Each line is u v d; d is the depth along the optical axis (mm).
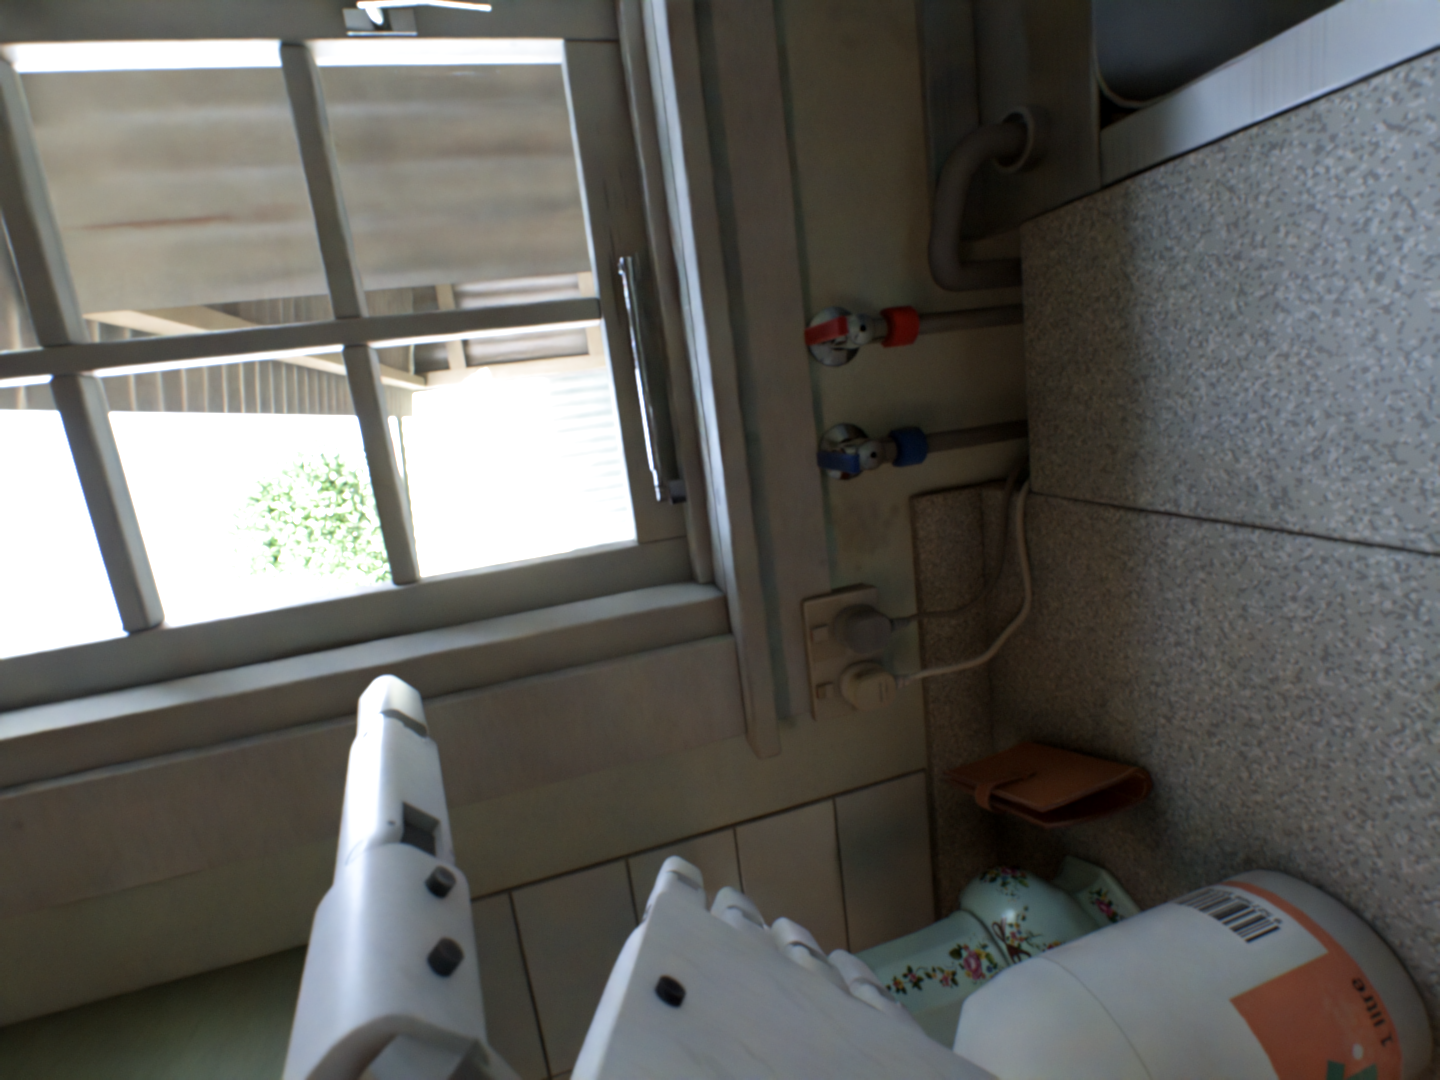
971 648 598
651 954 94
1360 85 272
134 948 463
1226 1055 277
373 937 73
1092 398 441
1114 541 442
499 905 526
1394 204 268
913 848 627
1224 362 349
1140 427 408
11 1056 420
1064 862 537
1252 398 338
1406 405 275
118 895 456
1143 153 395
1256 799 371
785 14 491
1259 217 320
